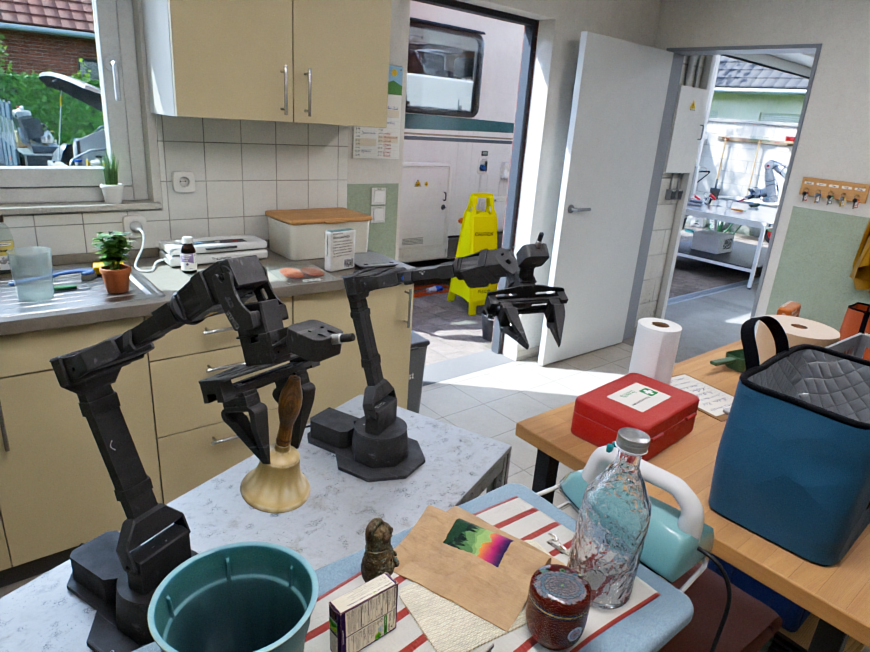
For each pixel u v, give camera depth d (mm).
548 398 3499
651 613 831
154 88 2107
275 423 2280
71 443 1829
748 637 1410
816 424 937
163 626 601
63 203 2136
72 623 907
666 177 4509
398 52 2770
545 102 3473
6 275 1975
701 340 4702
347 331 2365
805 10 3240
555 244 3685
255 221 2570
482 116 5169
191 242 2127
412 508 1242
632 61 3589
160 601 599
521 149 3652
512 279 1109
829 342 1493
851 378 1187
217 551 664
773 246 3569
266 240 2611
